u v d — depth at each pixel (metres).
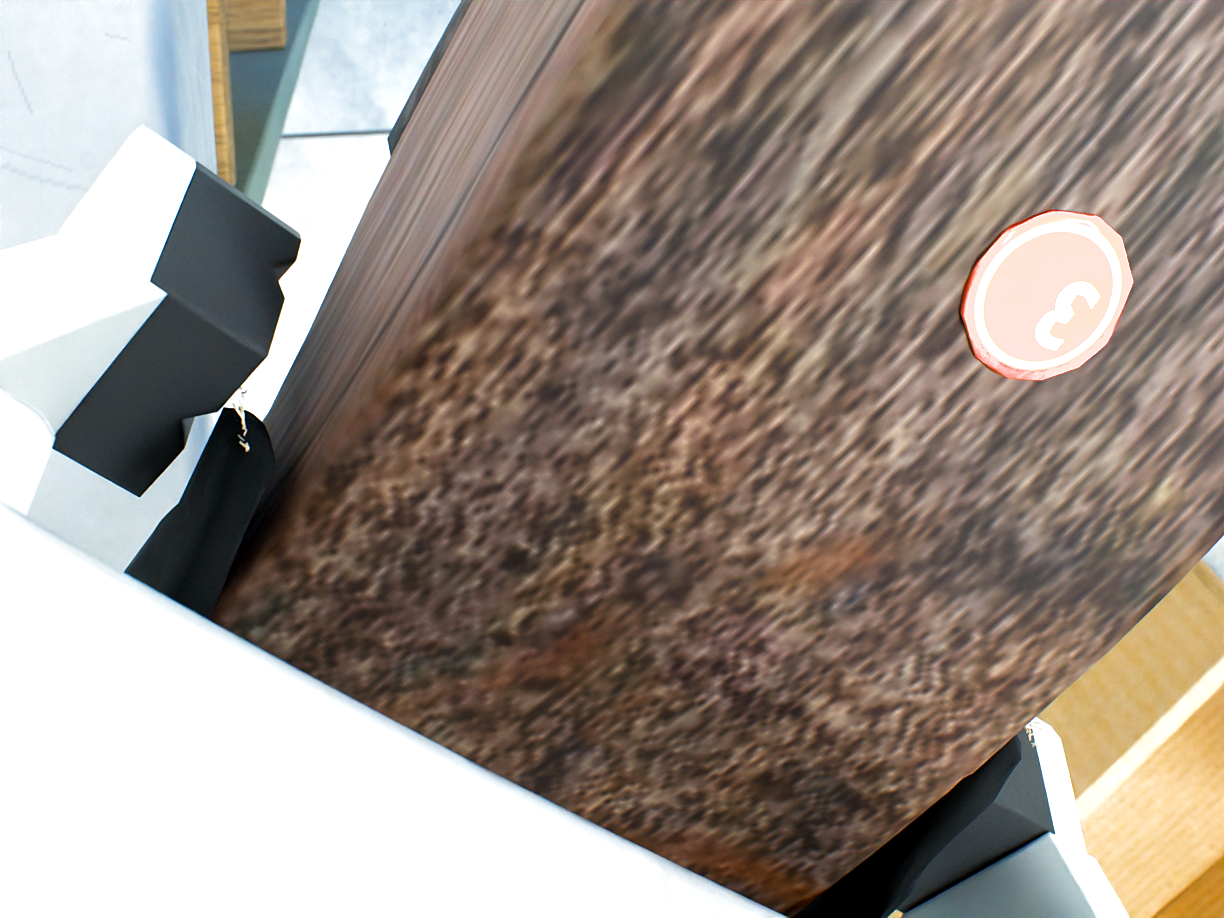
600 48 0.088
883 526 0.112
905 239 0.100
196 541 0.102
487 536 0.108
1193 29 0.097
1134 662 1.082
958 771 0.126
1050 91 0.097
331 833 0.070
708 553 0.112
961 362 0.106
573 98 0.089
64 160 0.182
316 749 0.073
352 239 0.118
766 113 0.094
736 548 0.112
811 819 0.130
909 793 0.128
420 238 0.101
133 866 0.062
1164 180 0.102
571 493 0.107
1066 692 1.117
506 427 0.102
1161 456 0.112
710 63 0.091
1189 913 1.464
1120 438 0.111
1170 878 1.484
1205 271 0.106
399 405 0.099
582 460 0.105
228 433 0.105
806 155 0.096
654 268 0.097
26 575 0.067
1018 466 0.111
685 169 0.094
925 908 0.144
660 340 0.101
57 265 0.093
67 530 0.199
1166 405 0.110
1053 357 0.107
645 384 0.102
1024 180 0.100
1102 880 0.138
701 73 0.091
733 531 0.111
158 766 0.066
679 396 0.104
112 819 0.062
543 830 0.081
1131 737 1.040
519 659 0.116
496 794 0.081
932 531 0.113
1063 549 0.115
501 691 0.118
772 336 0.102
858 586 0.115
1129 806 1.437
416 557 0.108
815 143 0.096
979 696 0.122
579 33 0.089
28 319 0.088
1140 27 0.096
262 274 0.108
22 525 0.070
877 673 0.121
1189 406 0.111
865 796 0.128
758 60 0.092
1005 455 0.110
